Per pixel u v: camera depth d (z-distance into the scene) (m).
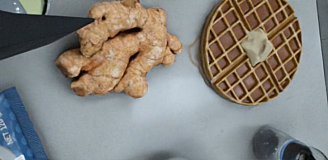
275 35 0.474
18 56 0.358
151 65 0.390
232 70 0.452
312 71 0.532
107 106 0.403
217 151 0.475
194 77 0.448
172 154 0.447
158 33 0.383
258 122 0.500
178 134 0.447
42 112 0.374
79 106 0.390
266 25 0.472
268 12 0.470
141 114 0.422
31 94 0.368
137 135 0.423
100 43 0.343
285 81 0.497
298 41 0.491
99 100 0.399
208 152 0.469
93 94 0.395
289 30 0.488
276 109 0.511
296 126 0.531
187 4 0.432
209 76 0.441
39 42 0.113
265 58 0.458
